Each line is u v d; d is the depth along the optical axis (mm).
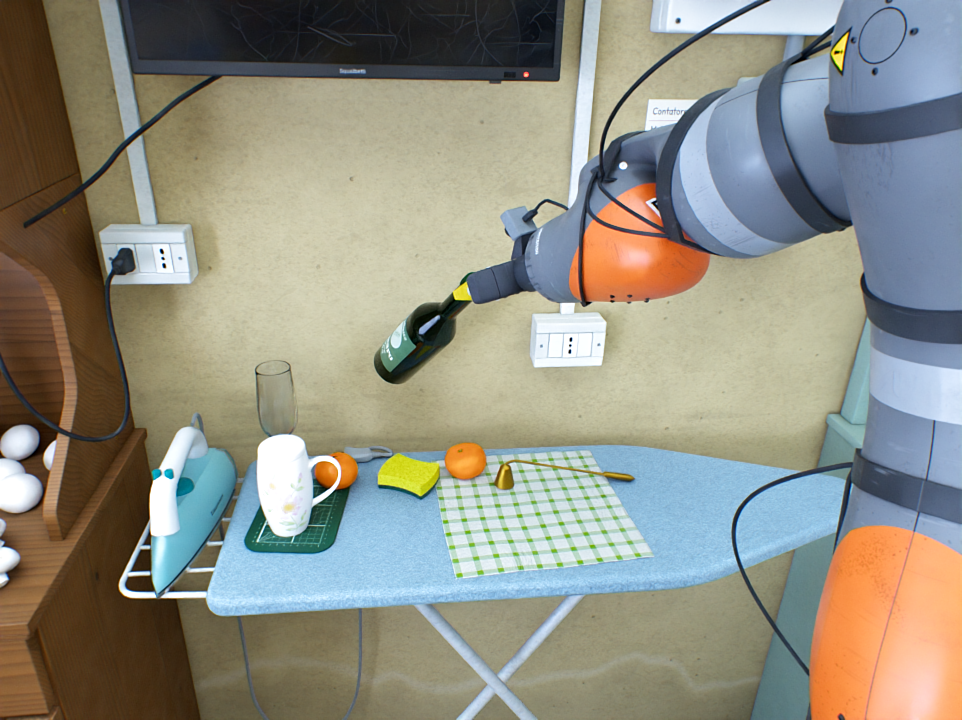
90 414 1077
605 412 1346
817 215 530
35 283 1120
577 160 1124
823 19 1012
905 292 420
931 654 421
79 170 1062
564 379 1306
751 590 682
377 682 1586
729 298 1270
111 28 983
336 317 1209
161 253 1084
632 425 1364
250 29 908
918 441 440
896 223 399
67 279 1014
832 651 470
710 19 997
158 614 1320
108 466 1137
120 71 1006
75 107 1032
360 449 1250
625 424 1362
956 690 413
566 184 1153
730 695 1726
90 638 1038
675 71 1094
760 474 1238
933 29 348
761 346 1319
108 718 1095
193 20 898
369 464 1238
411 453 1272
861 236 434
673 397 1346
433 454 1271
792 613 1555
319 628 1502
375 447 1263
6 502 1018
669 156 598
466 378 1284
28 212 913
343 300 1197
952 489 423
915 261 403
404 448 1335
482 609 1527
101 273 1129
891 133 373
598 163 754
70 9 980
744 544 1071
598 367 1303
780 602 1608
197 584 1420
